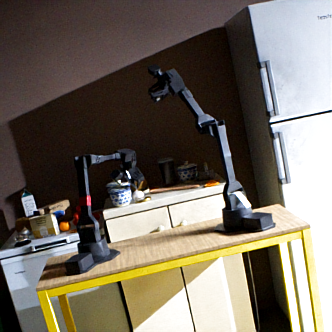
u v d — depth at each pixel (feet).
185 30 10.405
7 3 10.232
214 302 9.859
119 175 9.141
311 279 7.777
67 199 10.782
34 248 9.616
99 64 10.612
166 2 10.239
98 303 9.971
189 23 10.362
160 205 9.306
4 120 10.945
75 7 10.268
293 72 8.509
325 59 8.438
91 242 8.239
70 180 11.329
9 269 9.774
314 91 8.598
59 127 10.995
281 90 8.600
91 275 7.686
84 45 10.497
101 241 8.208
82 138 11.065
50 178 11.316
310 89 8.589
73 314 10.037
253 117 9.877
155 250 8.086
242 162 11.208
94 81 10.715
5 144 11.096
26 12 10.291
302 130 8.795
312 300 7.877
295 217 8.015
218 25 10.370
